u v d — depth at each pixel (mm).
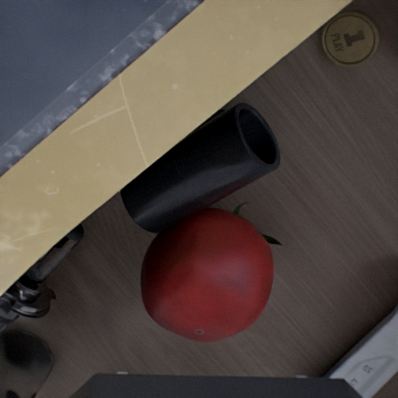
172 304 330
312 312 396
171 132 142
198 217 339
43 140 143
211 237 331
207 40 136
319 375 416
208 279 325
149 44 140
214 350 428
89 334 449
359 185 352
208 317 331
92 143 143
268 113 347
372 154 343
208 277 325
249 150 304
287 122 346
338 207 361
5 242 146
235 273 328
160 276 331
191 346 431
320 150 349
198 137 317
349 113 336
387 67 321
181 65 138
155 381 103
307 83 334
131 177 145
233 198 374
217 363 433
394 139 337
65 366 468
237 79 138
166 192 324
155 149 143
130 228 401
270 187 366
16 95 144
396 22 311
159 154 144
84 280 428
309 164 354
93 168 145
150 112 141
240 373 432
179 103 140
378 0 309
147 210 331
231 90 139
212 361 433
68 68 142
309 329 402
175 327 338
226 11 135
